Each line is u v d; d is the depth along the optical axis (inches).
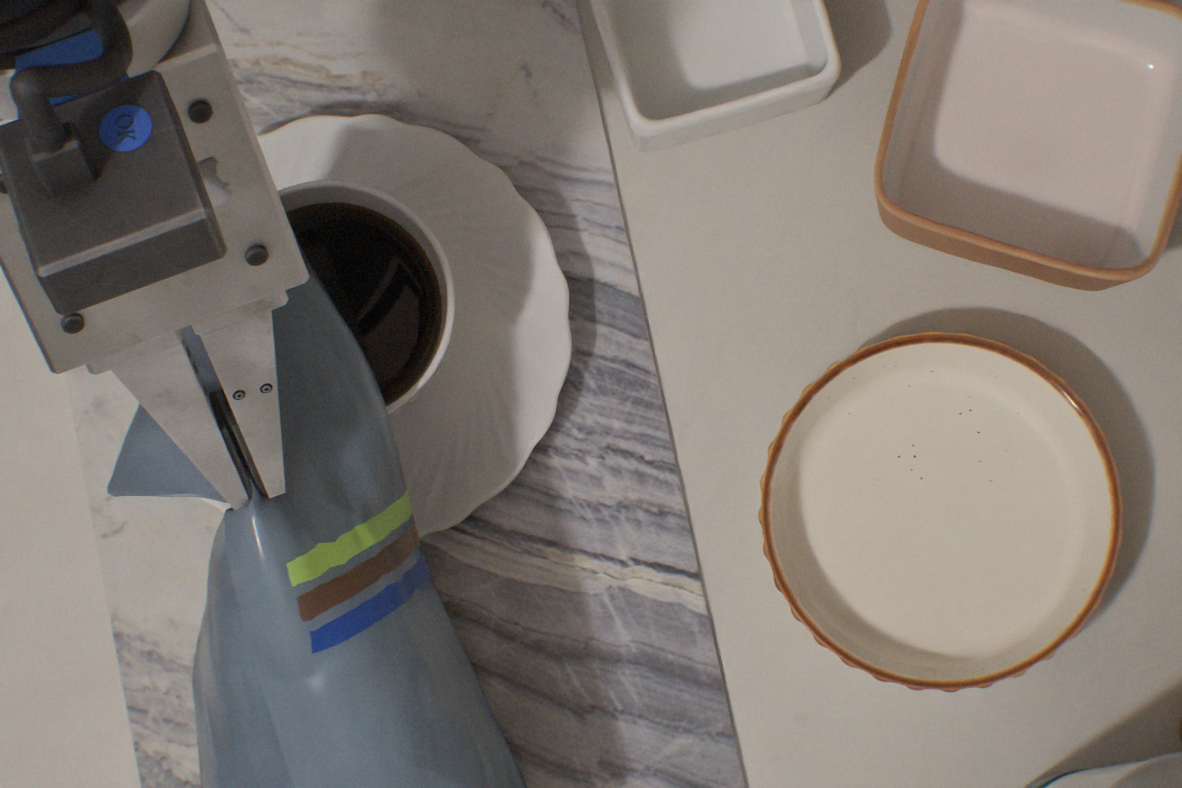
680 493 40.03
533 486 40.07
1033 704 39.66
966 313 40.47
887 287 40.53
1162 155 39.92
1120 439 40.18
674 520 39.97
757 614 39.88
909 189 40.49
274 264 31.08
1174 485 40.08
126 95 27.22
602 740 39.54
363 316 38.14
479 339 40.15
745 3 40.94
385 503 35.98
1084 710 39.64
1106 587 39.88
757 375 40.37
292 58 41.00
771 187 40.76
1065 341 40.39
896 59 41.02
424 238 37.87
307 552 34.50
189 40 29.22
